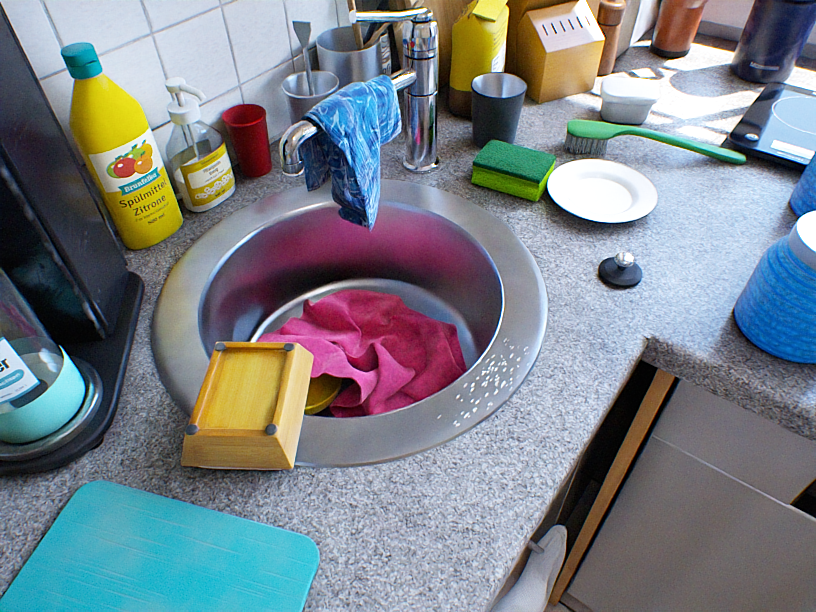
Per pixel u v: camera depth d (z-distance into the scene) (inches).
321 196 31.44
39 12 22.83
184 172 28.93
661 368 24.96
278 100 34.68
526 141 34.93
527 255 27.82
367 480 20.31
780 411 22.55
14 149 18.47
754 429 24.87
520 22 36.88
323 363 28.45
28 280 21.18
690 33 40.82
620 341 24.28
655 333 24.54
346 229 32.41
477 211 30.24
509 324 24.91
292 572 17.99
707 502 29.46
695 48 43.09
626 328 24.76
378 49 33.43
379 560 18.43
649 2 42.96
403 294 34.33
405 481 20.24
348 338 30.56
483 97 31.84
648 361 25.16
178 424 22.01
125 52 26.19
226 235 29.37
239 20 30.20
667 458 29.32
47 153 20.53
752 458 25.90
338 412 28.74
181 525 19.07
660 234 28.87
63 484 20.44
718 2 42.35
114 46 25.69
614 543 37.19
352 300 32.74
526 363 23.44
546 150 34.22
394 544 18.77
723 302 25.66
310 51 35.05
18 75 19.21
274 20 31.97
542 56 35.97
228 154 33.40
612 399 22.63
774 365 23.27
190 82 29.46
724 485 27.99
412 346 31.18
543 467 20.48
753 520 28.21
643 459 30.51
